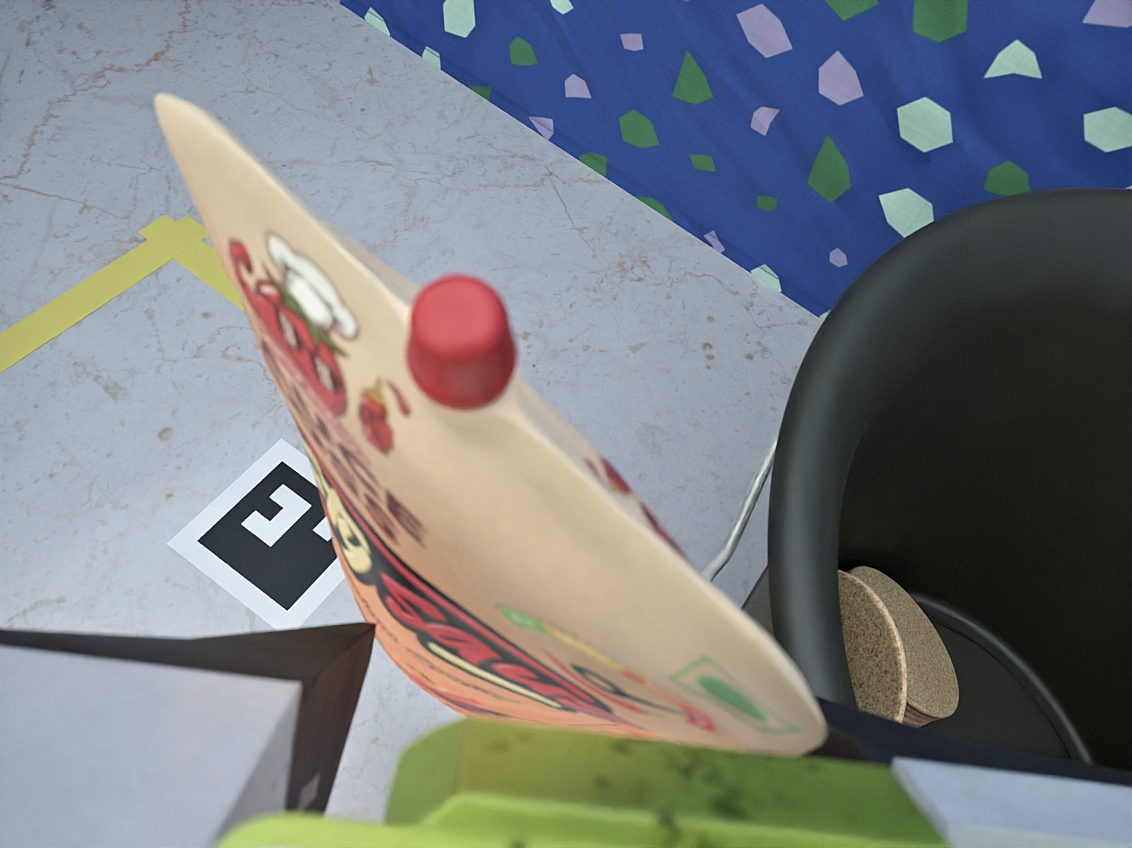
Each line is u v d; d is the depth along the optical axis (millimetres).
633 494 88
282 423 446
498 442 78
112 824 57
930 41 410
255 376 457
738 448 495
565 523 79
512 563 87
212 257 489
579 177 581
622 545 74
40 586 383
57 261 468
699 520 466
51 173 497
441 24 580
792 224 523
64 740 66
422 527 101
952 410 340
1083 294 300
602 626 86
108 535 400
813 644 183
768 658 70
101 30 562
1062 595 424
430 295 65
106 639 92
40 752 64
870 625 306
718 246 568
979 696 440
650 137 542
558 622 91
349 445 100
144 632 382
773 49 457
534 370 494
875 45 426
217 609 393
